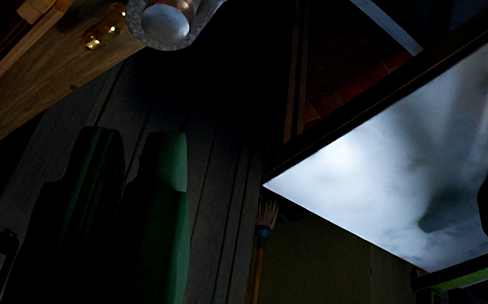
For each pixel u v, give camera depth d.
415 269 2.193
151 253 0.095
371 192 0.587
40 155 0.702
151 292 0.088
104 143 0.120
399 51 1.404
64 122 0.762
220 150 1.162
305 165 0.559
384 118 0.468
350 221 0.658
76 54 0.440
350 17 1.332
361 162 0.537
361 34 1.378
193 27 0.246
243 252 1.107
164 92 1.036
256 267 1.644
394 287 1.797
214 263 1.013
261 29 1.427
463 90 0.415
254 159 1.278
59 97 0.501
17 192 0.647
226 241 1.073
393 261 1.872
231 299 1.014
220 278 1.014
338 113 0.534
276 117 0.676
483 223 0.531
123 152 0.139
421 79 0.426
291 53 0.743
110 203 0.126
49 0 0.234
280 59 0.767
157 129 0.980
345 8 1.308
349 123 0.501
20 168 0.663
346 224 0.667
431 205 0.593
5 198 0.626
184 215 0.104
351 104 0.519
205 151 1.105
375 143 0.504
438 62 0.416
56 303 0.085
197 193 1.033
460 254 0.705
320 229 1.868
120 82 0.919
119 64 0.932
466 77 0.401
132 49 0.426
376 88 0.490
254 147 1.297
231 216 1.120
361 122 0.482
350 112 0.513
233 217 1.126
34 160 0.689
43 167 0.701
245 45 1.493
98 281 0.113
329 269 1.720
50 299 0.086
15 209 0.636
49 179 0.705
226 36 1.346
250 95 1.383
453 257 0.717
